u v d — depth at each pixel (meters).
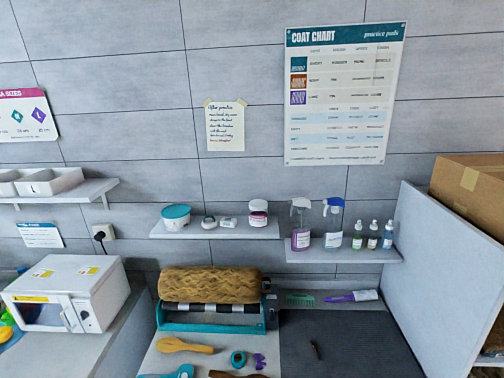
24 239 1.219
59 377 0.843
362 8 0.771
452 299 0.707
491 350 0.646
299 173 0.997
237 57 0.849
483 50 0.792
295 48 0.821
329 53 0.820
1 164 1.073
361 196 1.017
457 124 0.884
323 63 0.833
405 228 0.951
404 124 0.897
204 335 1.002
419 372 0.835
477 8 0.751
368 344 0.932
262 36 0.820
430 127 0.895
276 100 0.896
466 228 0.653
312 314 1.069
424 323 0.838
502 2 0.741
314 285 1.193
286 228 1.100
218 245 1.160
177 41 0.842
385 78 0.837
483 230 0.656
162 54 0.861
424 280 0.835
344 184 1.002
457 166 0.738
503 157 0.770
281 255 1.159
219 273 0.994
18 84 0.934
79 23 0.840
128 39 0.849
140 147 0.999
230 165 1.004
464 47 0.792
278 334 0.993
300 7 0.781
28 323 1.015
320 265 1.166
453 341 0.705
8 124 0.989
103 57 0.877
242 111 0.916
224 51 0.845
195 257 1.198
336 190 1.015
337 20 0.788
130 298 1.160
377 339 0.949
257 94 0.892
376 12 0.772
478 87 0.834
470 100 0.851
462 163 0.734
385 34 0.788
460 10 0.756
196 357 0.919
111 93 0.924
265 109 0.910
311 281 1.185
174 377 0.830
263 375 0.824
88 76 0.905
